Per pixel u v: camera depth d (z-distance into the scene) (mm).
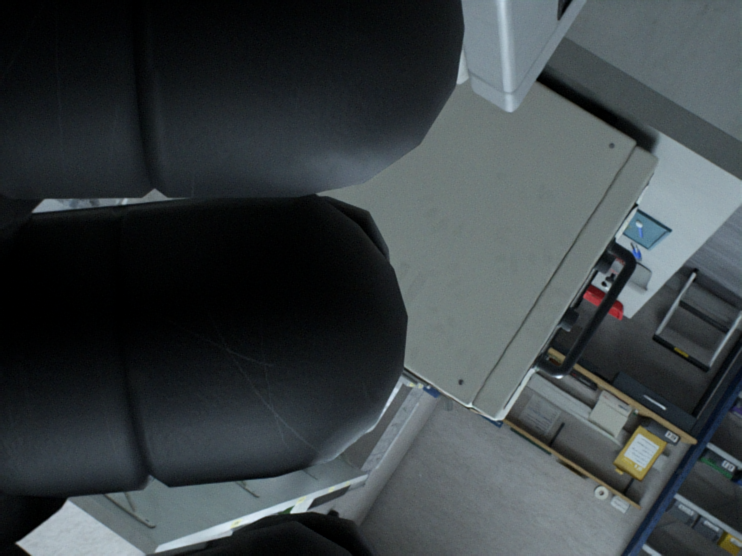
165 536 1777
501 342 1705
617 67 1696
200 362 85
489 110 1735
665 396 8751
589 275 1765
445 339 1713
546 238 1711
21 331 85
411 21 71
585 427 8790
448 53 75
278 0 69
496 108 1734
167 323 85
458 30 75
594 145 1715
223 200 92
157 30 69
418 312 1720
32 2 68
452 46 75
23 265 87
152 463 89
